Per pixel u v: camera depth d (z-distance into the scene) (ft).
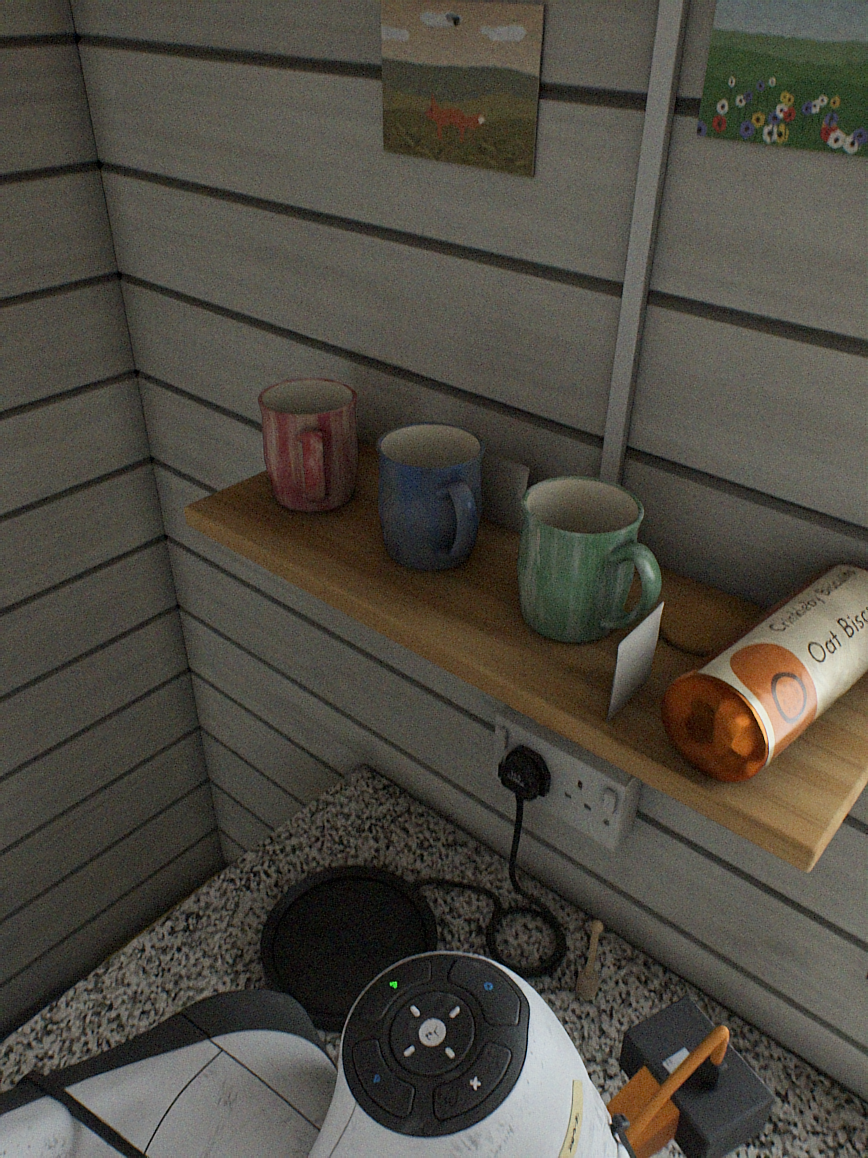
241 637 4.123
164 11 2.760
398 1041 1.099
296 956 3.044
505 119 2.148
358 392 2.908
